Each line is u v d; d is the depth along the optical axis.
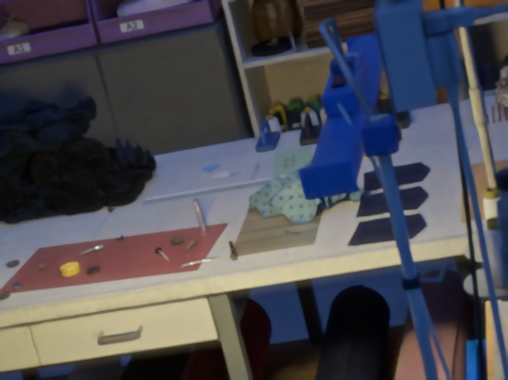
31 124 3.828
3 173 3.802
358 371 3.549
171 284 3.088
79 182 3.713
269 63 4.963
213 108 4.942
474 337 3.927
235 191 3.591
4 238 3.665
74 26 4.992
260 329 3.969
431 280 1.472
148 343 3.168
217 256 3.185
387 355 3.945
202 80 4.913
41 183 3.754
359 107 1.847
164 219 3.513
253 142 3.966
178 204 3.599
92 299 3.126
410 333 3.664
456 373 3.448
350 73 1.514
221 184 3.673
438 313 3.707
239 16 5.067
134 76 4.944
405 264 1.465
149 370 3.875
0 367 3.243
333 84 1.832
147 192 3.754
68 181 3.718
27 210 3.732
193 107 4.951
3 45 5.052
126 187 3.712
